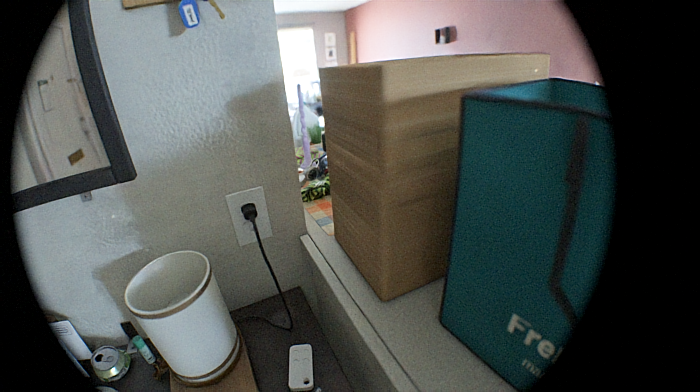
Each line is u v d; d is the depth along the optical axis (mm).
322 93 426
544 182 183
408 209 337
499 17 3075
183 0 328
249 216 459
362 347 353
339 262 481
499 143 210
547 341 200
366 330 350
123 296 462
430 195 342
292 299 562
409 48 4757
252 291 572
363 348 350
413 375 285
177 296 387
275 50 429
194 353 349
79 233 398
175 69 383
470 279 276
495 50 3275
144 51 358
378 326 353
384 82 266
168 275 419
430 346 315
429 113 297
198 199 461
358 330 353
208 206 472
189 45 379
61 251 393
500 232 230
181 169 434
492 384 255
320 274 472
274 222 536
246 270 548
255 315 532
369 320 365
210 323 360
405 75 271
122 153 372
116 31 335
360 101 315
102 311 454
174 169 430
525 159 193
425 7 4138
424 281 402
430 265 394
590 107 264
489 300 258
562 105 157
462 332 306
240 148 461
